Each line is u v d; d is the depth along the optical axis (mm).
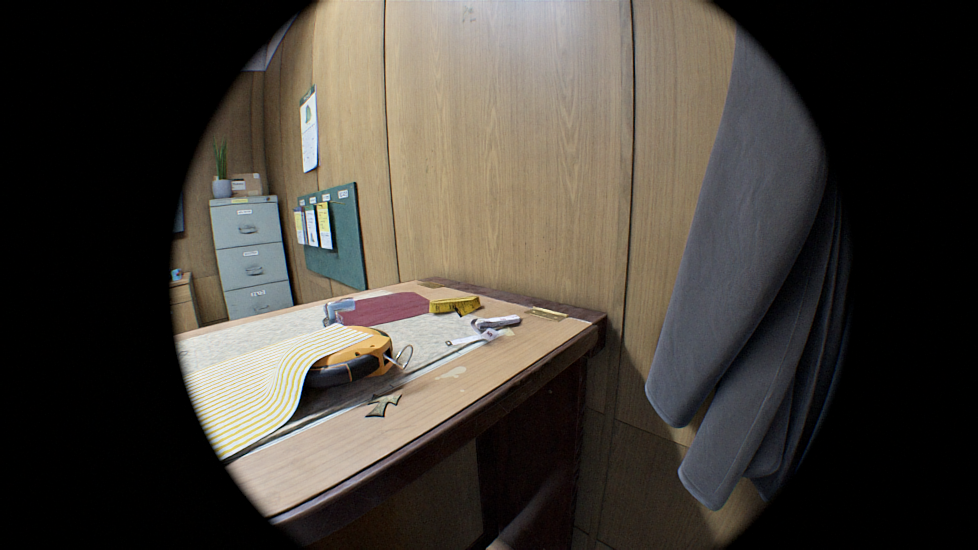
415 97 835
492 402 316
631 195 499
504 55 610
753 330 280
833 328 242
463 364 387
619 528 643
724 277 302
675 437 523
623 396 581
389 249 1094
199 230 2085
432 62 761
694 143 422
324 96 1291
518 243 685
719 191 313
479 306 599
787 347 259
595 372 615
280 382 291
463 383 344
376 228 1133
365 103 1035
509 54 601
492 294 708
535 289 678
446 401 311
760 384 281
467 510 768
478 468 777
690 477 349
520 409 715
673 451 530
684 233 458
